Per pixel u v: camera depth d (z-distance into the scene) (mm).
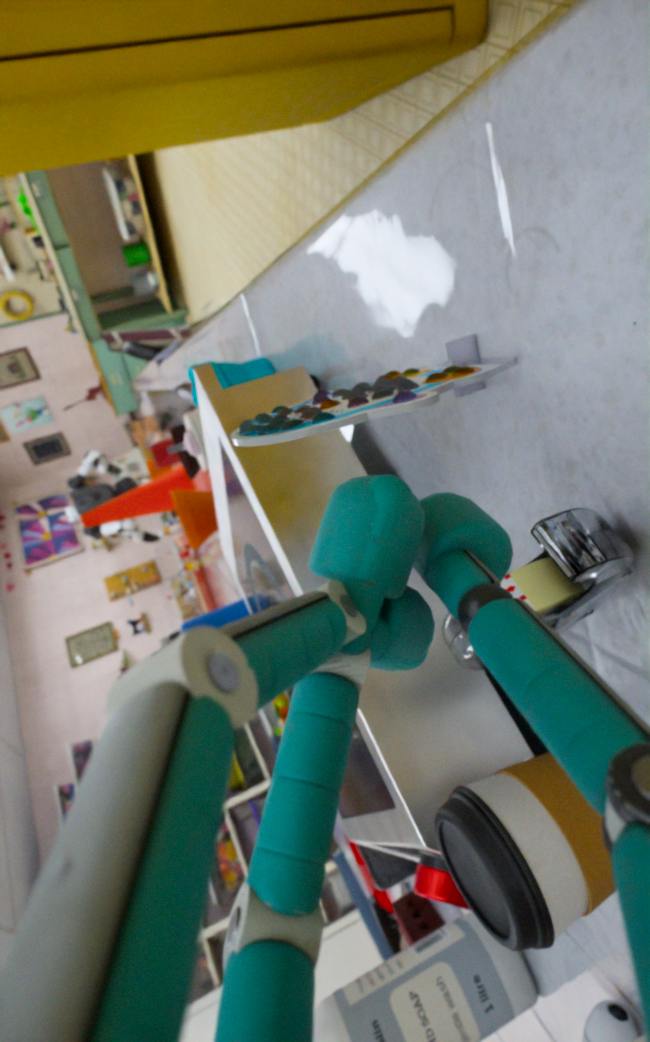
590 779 88
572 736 93
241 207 2833
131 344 1957
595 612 287
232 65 1000
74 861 53
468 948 562
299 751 116
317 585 376
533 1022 616
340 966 3181
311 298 476
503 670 110
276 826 110
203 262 3919
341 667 125
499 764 333
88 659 4797
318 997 3099
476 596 125
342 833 1605
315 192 2063
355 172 1774
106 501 4661
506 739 340
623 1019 396
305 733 118
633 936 70
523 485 304
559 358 250
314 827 110
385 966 572
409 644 142
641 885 72
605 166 199
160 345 2538
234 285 3427
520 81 219
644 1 170
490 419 310
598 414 241
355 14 1038
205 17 959
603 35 184
